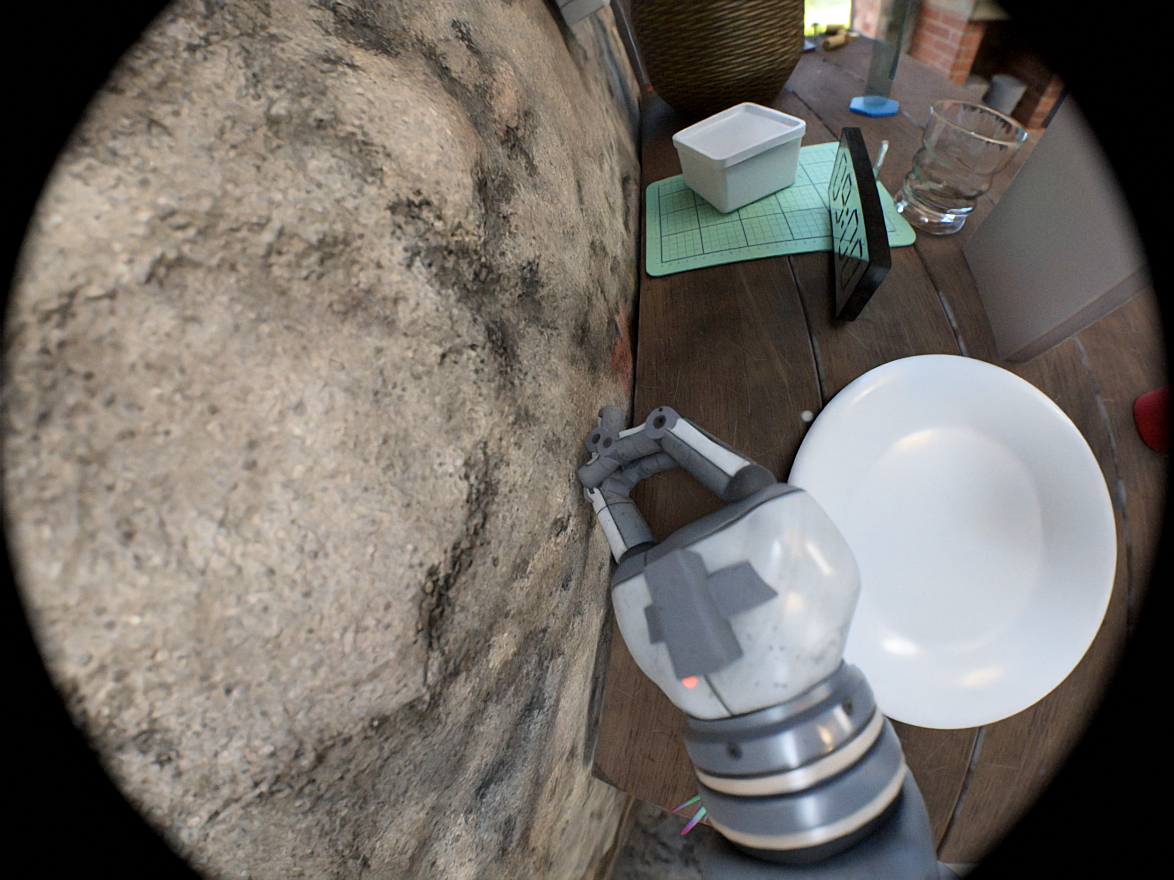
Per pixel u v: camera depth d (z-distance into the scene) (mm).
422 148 65
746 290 228
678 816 503
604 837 255
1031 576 63
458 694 84
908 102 157
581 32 177
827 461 147
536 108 125
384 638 60
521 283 133
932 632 92
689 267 261
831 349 178
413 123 59
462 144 79
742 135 197
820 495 145
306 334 53
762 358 206
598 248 224
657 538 210
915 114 152
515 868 82
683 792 129
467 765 80
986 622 73
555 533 150
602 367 213
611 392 230
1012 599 67
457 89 79
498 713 102
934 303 137
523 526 128
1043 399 71
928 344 137
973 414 105
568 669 157
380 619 60
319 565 51
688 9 168
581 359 181
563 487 157
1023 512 76
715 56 214
